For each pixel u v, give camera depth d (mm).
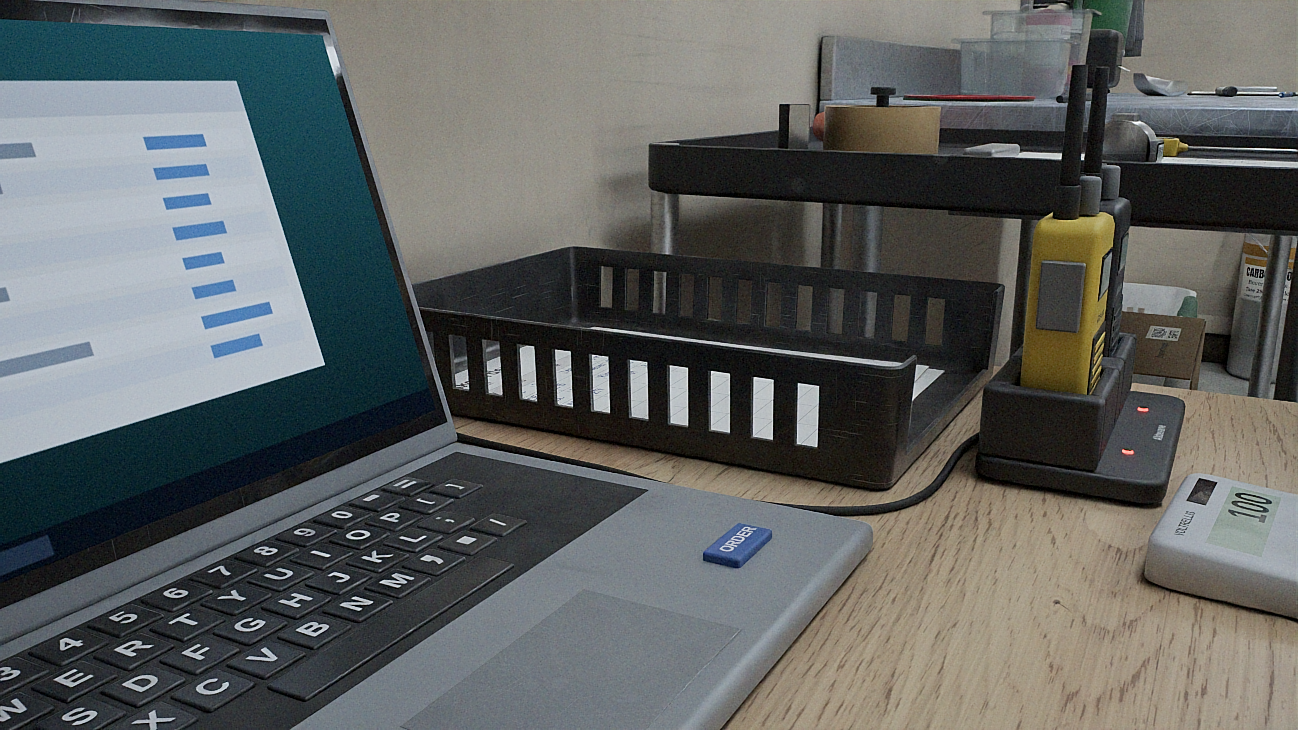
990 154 998
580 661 351
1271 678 375
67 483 387
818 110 1432
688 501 485
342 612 380
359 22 691
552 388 617
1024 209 809
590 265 882
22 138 397
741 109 1218
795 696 362
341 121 534
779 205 1353
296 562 421
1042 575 452
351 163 535
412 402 540
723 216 1211
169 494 420
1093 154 595
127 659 349
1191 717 351
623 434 602
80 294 404
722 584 406
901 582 445
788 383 547
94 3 432
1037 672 378
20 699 326
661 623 376
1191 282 3718
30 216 394
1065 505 526
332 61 537
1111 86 2315
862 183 861
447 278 752
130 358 417
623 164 1004
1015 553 472
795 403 548
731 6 1164
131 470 408
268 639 364
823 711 354
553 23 878
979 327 746
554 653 356
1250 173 736
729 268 826
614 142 985
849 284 784
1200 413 673
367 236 535
